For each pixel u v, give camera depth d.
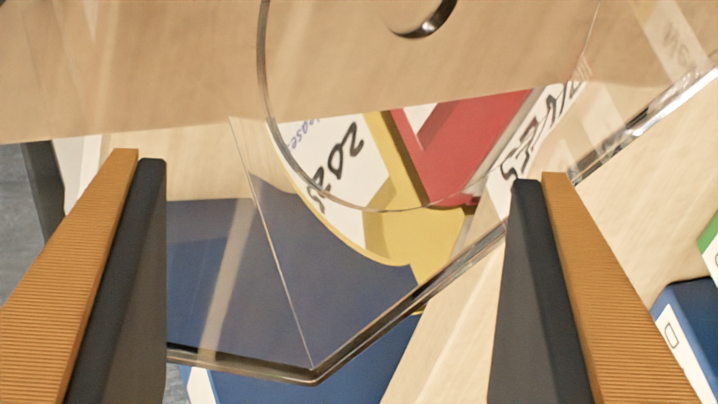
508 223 0.103
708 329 0.561
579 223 0.095
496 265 0.515
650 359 0.080
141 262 0.090
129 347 0.086
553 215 0.096
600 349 0.081
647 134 0.475
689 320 0.562
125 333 0.084
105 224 0.091
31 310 0.081
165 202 0.102
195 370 0.967
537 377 0.086
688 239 0.546
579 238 0.093
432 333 0.567
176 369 2.195
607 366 0.079
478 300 0.532
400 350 0.977
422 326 0.575
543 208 0.098
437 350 0.564
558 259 0.092
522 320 0.094
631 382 0.078
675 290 0.569
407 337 0.985
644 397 0.077
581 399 0.078
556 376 0.080
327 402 0.940
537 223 0.096
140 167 0.100
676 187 0.511
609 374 0.078
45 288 0.083
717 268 0.535
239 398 0.927
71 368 0.078
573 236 0.093
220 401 0.922
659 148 0.485
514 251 0.099
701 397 0.554
